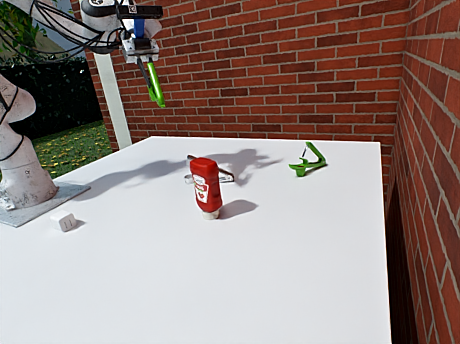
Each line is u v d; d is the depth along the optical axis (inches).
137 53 32.49
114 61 89.15
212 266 23.07
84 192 40.63
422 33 33.83
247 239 25.94
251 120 75.44
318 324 17.13
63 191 40.89
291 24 61.77
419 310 22.35
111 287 22.07
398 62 55.67
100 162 53.43
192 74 78.10
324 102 65.10
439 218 18.84
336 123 65.72
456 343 13.91
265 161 44.04
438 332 16.94
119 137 102.22
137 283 22.17
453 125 17.54
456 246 15.03
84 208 35.74
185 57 77.00
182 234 27.87
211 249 25.16
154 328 18.17
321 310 18.03
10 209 36.49
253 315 18.26
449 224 16.56
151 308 19.71
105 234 29.43
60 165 150.97
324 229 26.01
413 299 25.04
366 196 30.66
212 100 78.47
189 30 73.32
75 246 27.96
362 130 63.71
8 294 22.65
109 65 90.77
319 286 19.86
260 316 18.13
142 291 21.31
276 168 40.91
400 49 54.71
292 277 20.95
